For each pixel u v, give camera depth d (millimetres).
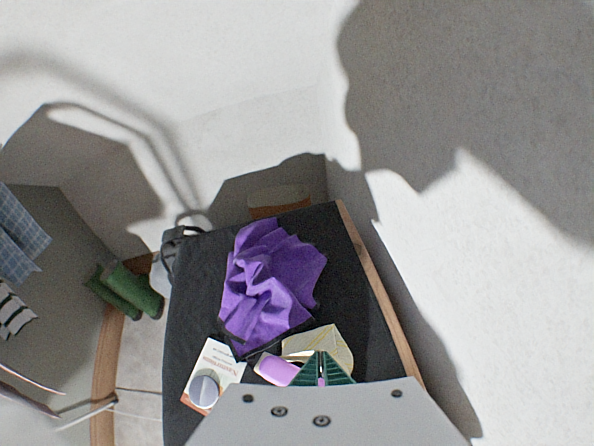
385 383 101
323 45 462
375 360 285
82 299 676
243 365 302
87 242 796
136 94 417
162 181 795
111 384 626
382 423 69
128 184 757
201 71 444
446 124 188
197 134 709
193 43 338
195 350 326
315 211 522
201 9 255
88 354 591
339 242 451
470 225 193
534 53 65
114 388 631
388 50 231
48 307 469
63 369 422
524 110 96
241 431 67
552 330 93
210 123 694
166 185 812
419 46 174
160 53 324
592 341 51
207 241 503
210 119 685
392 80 254
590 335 55
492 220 160
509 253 144
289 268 423
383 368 275
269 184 923
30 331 339
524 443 80
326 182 973
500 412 134
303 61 522
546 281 104
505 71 96
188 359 314
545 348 97
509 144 121
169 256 857
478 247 186
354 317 340
